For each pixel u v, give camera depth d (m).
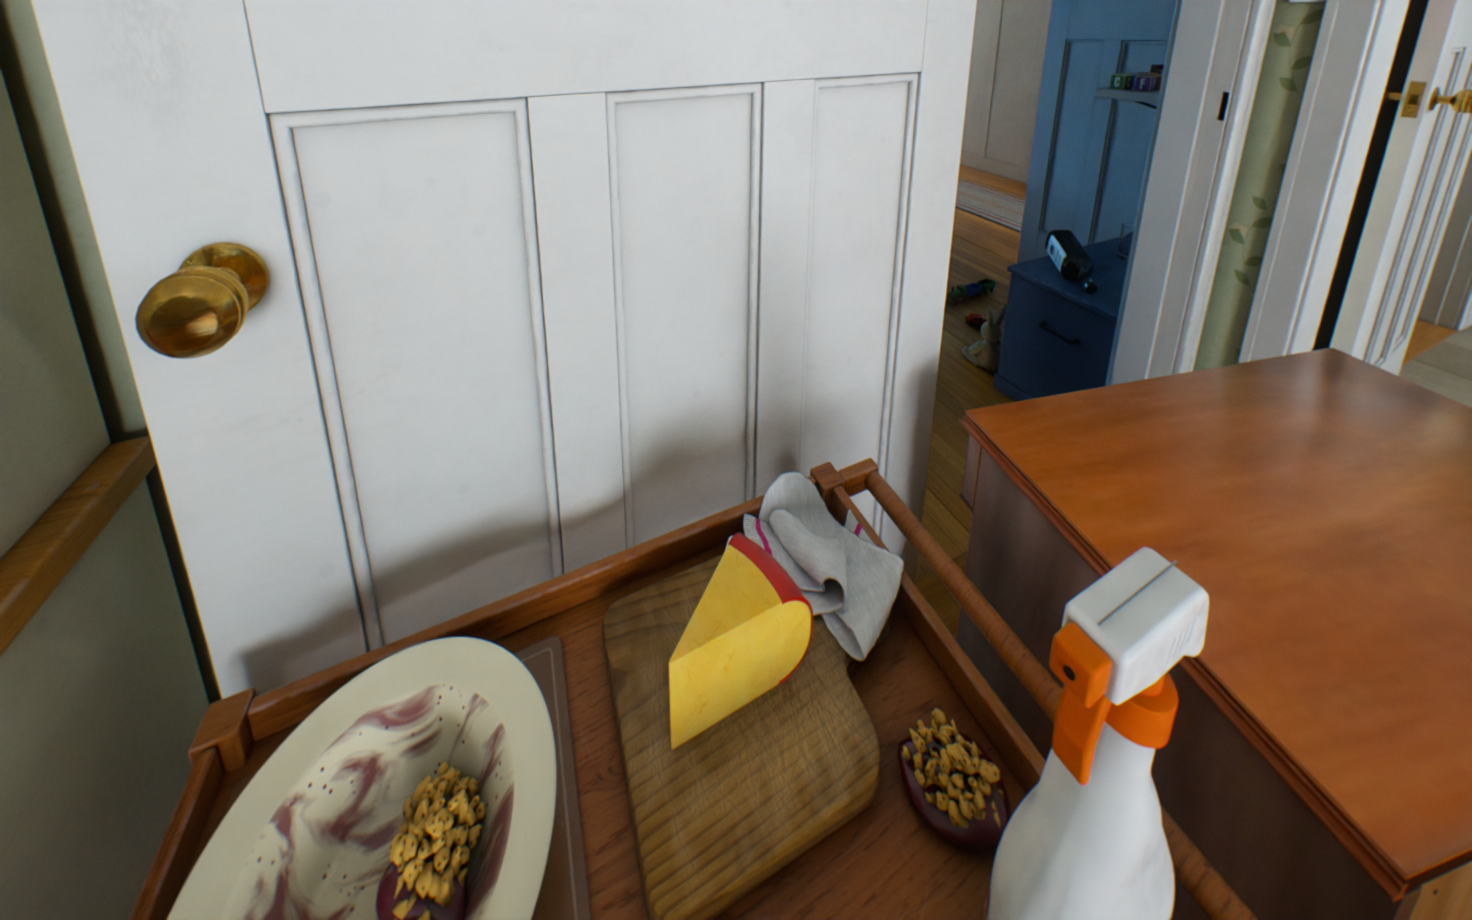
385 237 0.434
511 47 0.442
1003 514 0.628
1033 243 2.789
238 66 0.360
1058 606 0.553
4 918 0.334
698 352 0.614
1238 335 1.260
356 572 0.467
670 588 0.479
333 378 0.430
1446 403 0.687
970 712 0.406
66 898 0.375
